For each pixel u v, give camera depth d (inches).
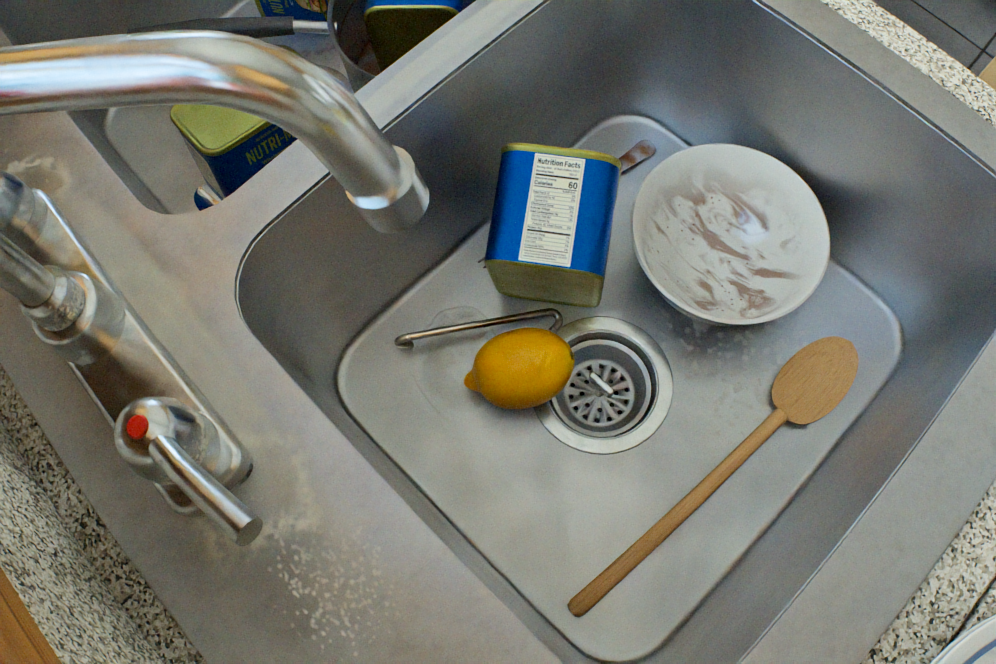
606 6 22.05
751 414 22.93
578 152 20.43
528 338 21.71
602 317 24.32
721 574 21.22
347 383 24.07
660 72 24.72
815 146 21.68
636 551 21.28
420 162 20.66
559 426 23.14
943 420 15.00
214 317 16.87
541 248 20.19
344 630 14.26
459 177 22.70
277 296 19.47
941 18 63.95
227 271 17.28
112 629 13.40
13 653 6.25
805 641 13.64
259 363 16.40
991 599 13.73
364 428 23.44
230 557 14.89
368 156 9.04
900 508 14.42
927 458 14.74
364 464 15.46
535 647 13.96
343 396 23.87
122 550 15.19
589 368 24.99
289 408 15.99
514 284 23.04
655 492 22.26
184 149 27.86
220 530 15.10
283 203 17.85
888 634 13.68
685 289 24.08
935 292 21.33
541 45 21.06
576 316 24.44
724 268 24.40
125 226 17.93
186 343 16.68
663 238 24.47
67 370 16.62
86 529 15.39
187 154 27.76
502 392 21.71
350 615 14.37
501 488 22.59
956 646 12.54
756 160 23.35
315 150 8.73
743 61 21.53
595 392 24.39
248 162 23.86
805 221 22.97
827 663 13.45
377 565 14.70
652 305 24.42
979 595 13.77
